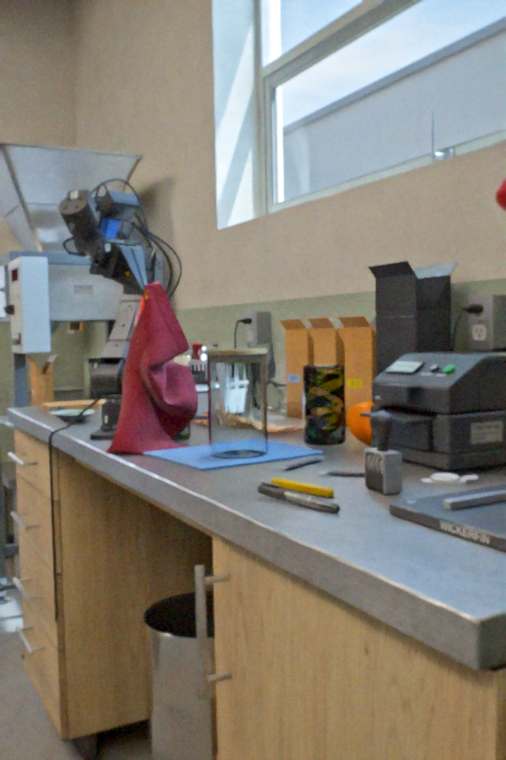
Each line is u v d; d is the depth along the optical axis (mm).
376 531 773
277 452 1283
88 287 2752
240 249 2315
